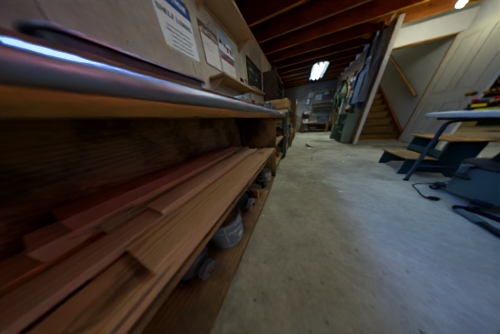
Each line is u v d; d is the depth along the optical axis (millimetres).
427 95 1917
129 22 504
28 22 82
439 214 689
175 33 681
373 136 2615
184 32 729
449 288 409
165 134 445
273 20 1620
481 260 474
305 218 741
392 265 482
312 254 544
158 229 228
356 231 632
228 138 851
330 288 433
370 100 1985
